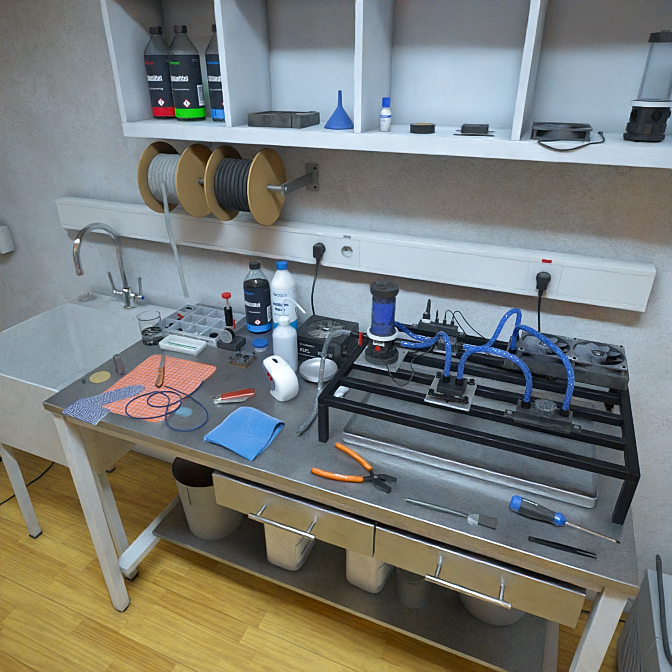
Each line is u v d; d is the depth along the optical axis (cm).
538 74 122.7
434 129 122.4
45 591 189.6
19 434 174.6
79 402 139.0
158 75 147.6
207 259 187.4
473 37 124.7
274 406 137.9
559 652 169.2
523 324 151.4
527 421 109.2
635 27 112.1
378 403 138.4
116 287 212.6
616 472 97.6
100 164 187.9
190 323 175.0
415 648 170.6
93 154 187.1
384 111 123.4
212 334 169.4
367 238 152.3
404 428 129.0
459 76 129.5
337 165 152.7
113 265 207.7
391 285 124.3
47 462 250.7
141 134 147.4
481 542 99.9
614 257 134.1
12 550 205.6
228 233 171.3
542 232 138.3
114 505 178.7
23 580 193.7
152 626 177.7
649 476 156.5
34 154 198.5
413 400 119.8
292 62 144.2
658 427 148.9
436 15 125.7
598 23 114.2
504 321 153.3
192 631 176.0
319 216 162.3
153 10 149.5
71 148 190.0
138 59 147.6
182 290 198.8
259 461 119.0
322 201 159.7
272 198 147.6
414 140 118.6
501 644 149.6
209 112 160.9
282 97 149.7
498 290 143.6
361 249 154.7
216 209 146.6
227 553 177.7
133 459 252.2
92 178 192.3
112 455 171.9
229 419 130.8
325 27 136.9
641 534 166.1
